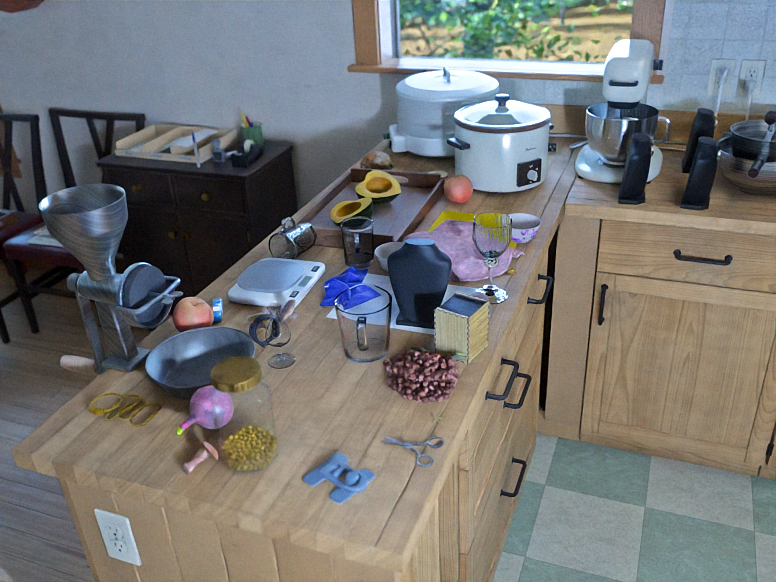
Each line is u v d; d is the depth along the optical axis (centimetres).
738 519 221.3
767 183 195.3
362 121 285.9
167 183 285.4
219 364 112.8
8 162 339.5
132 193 294.3
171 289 135.9
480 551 173.9
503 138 202.3
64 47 320.2
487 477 167.9
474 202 208.5
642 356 223.5
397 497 110.4
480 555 174.6
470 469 146.5
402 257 146.8
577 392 239.8
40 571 216.6
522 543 217.2
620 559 210.5
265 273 169.7
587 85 249.0
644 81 202.9
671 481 236.2
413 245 145.0
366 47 269.4
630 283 213.0
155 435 125.7
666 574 205.3
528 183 209.4
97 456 121.7
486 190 210.8
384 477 114.2
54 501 241.5
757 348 209.2
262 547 115.0
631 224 204.6
